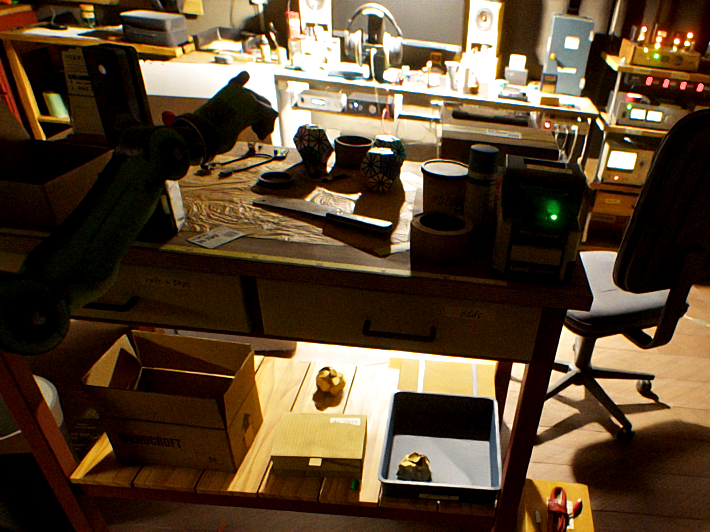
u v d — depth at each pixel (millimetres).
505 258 884
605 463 1886
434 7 2609
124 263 883
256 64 2542
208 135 794
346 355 2203
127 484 1245
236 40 2901
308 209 1018
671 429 2062
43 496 1369
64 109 2858
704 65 2681
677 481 1855
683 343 2549
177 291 912
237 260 862
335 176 1187
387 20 2642
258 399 1379
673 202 1352
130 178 718
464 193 1045
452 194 1029
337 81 2478
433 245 906
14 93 2771
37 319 633
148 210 742
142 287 908
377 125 3179
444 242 901
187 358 1318
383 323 943
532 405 1076
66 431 1401
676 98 3066
